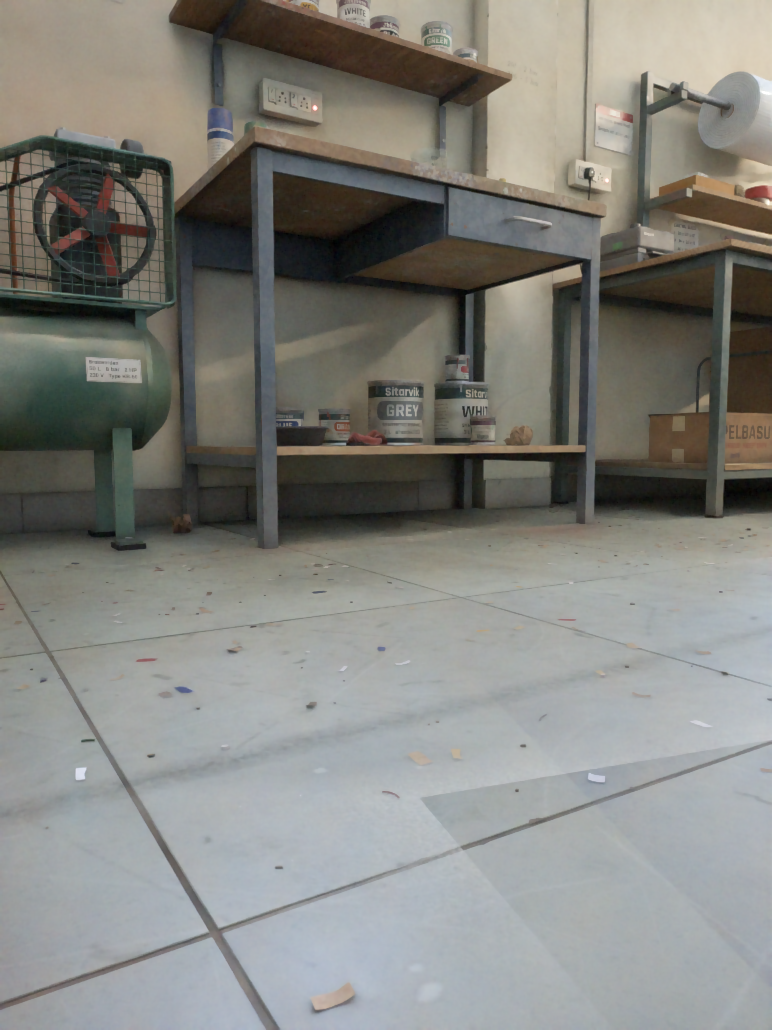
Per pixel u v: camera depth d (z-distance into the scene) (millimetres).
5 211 1862
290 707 655
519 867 408
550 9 2578
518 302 2609
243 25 2024
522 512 2474
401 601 1091
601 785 505
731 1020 300
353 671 758
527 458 2306
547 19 2575
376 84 2353
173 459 2123
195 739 585
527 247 1921
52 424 1569
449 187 1787
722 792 495
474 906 374
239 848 427
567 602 1083
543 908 372
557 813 468
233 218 2052
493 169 2510
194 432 2087
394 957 337
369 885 392
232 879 397
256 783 509
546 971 328
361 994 314
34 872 404
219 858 417
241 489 2222
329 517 2318
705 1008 306
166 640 878
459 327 2588
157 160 1599
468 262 2098
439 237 1818
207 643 864
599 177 2811
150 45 2004
